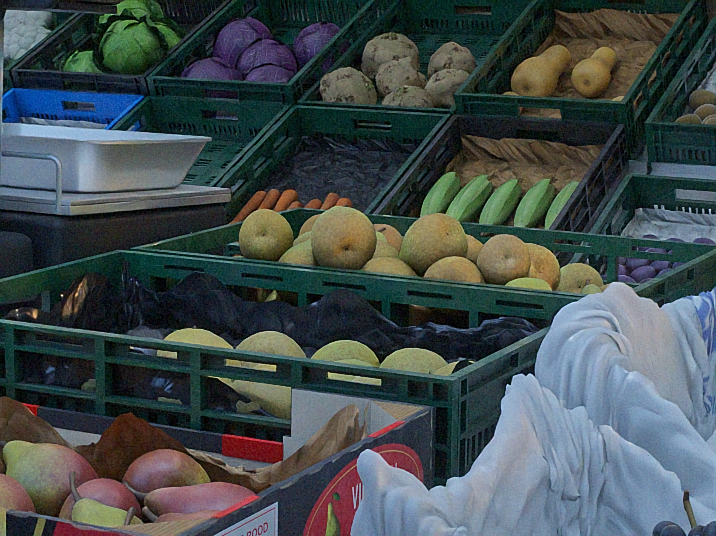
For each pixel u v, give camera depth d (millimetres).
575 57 4463
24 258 2149
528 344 1668
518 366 1650
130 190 2339
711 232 3693
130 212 2299
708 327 1689
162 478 1505
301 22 4907
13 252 2131
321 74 4408
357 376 1686
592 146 3965
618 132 3903
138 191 2354
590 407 1455
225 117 4416
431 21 4779
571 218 3743
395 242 2246
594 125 3950
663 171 3958
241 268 2047
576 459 1390
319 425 1561
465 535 1156
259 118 4340
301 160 4261
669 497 1390
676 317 1687
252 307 2021
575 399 1464
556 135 4044
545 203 3832
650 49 4434
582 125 3963
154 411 1670
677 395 1664
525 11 4406
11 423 1615
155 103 4455
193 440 1621
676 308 1684
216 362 1631
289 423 1599
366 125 4245
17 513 1220
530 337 1689
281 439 1614
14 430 1620
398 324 1993
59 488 1498
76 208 2175
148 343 1651
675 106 4081
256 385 1639
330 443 1523
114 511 1386
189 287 2050
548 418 1395
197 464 1530
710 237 3679
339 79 4270
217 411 1636
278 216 2104
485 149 4093
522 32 4459
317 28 4541
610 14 4479
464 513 1260
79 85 4592
